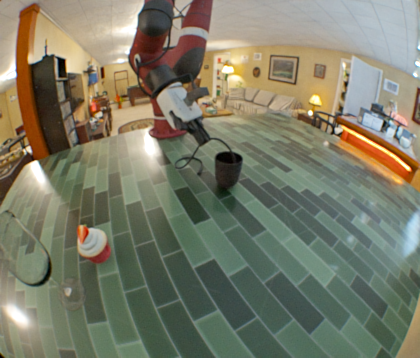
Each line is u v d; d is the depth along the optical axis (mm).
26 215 299
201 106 3523
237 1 1229
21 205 324
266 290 238
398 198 423
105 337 142
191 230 347
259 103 3970
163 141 722
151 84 375
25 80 566
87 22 1138
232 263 286
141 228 341
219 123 956
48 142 997
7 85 1500
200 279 258
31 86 652
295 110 3214
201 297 230
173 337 169
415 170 513
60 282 194
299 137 854
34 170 506
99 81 5431
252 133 842
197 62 491
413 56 525
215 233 343
